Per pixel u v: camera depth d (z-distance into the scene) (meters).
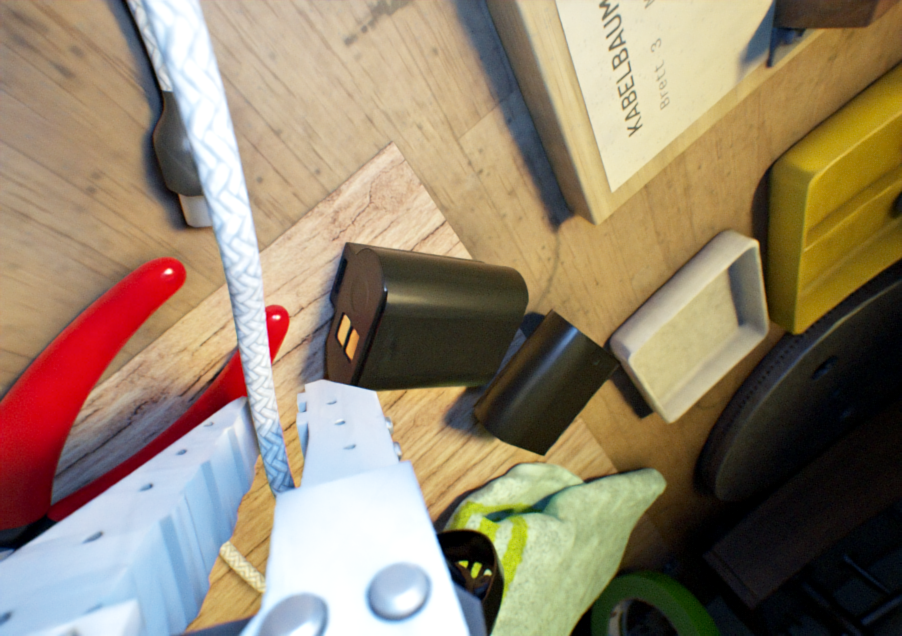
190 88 0.057
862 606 0.897
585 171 0.173
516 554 0.275
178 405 0.164
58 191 0.120
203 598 0.088
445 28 0.142
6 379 0.137
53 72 0.110
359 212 0.158
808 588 0.593
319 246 0.158
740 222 0.277
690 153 0.224
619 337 0.269
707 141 0.226
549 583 0.292
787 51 0.188
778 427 0.464
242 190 0.066
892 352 0.491
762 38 0.180
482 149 0.169
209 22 0.116
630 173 0.184
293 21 0.123
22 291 0.128
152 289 0.131
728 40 0.173
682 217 0.248
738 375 0.403
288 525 0.060
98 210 0.125
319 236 0.156
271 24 0.121
